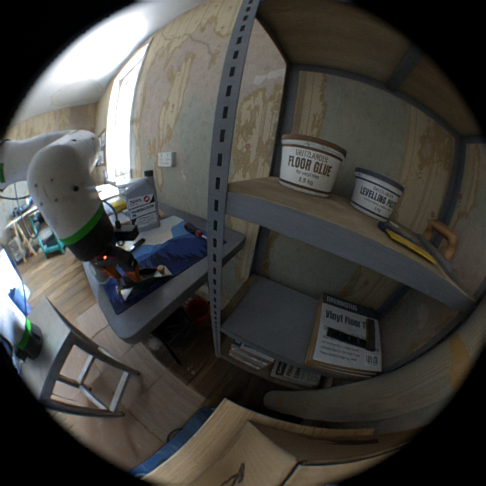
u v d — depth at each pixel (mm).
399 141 232
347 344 352
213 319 467
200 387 578
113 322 229
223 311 535
